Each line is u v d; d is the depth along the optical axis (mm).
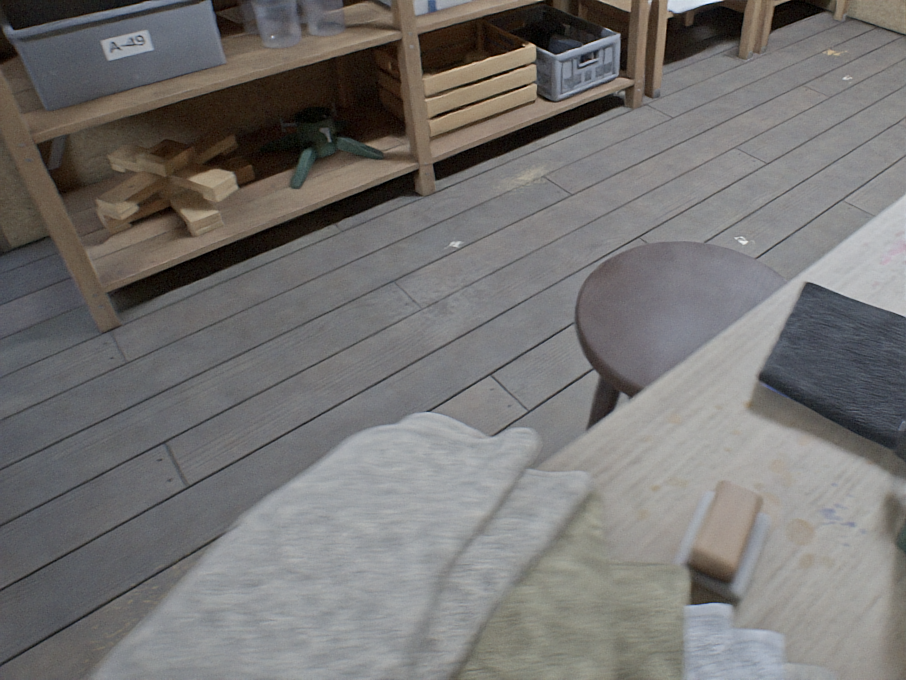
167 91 1510
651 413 430
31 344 1576
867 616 331
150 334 1620
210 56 1597
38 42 1354
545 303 1749
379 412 1463
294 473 1336
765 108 2646
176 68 1558
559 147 2371
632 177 2231
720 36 3222
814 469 400
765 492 387
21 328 1617
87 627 1080
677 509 378
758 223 2046
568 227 2009
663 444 412
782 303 514
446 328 1670
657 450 408
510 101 2279
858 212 2104
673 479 393
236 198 1875
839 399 425
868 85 2839
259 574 290
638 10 2395
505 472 356
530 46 2237
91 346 1581
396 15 1802
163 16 1491
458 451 386
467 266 1858
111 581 1145
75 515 1239
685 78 2840
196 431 1405
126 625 1088
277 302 1723
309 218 2010
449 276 1823
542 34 2468
